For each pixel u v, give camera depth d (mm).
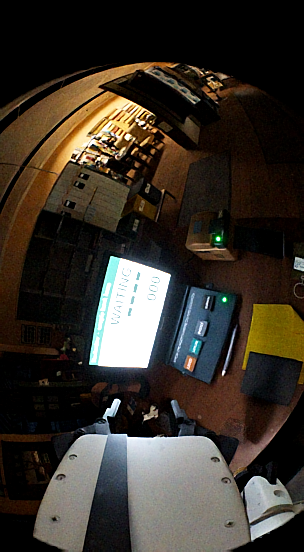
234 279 360
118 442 75
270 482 65
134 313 382
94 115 2314
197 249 372
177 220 1829
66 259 1638
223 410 325
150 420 529
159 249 539
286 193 704
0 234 2318
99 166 3240
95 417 2362
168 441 78
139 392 575
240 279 347
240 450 246
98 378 2481
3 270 3028
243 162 987
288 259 242
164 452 66
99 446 69
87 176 1381
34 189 2797
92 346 353
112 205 1785
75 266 1730
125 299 365
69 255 1647
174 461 57
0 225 2111
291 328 233
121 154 2567
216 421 331
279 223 250
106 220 1808
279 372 228
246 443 243
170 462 56
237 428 278
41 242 1368
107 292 344
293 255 227
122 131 3366
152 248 520
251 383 276
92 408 2295
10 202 2070
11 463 725
